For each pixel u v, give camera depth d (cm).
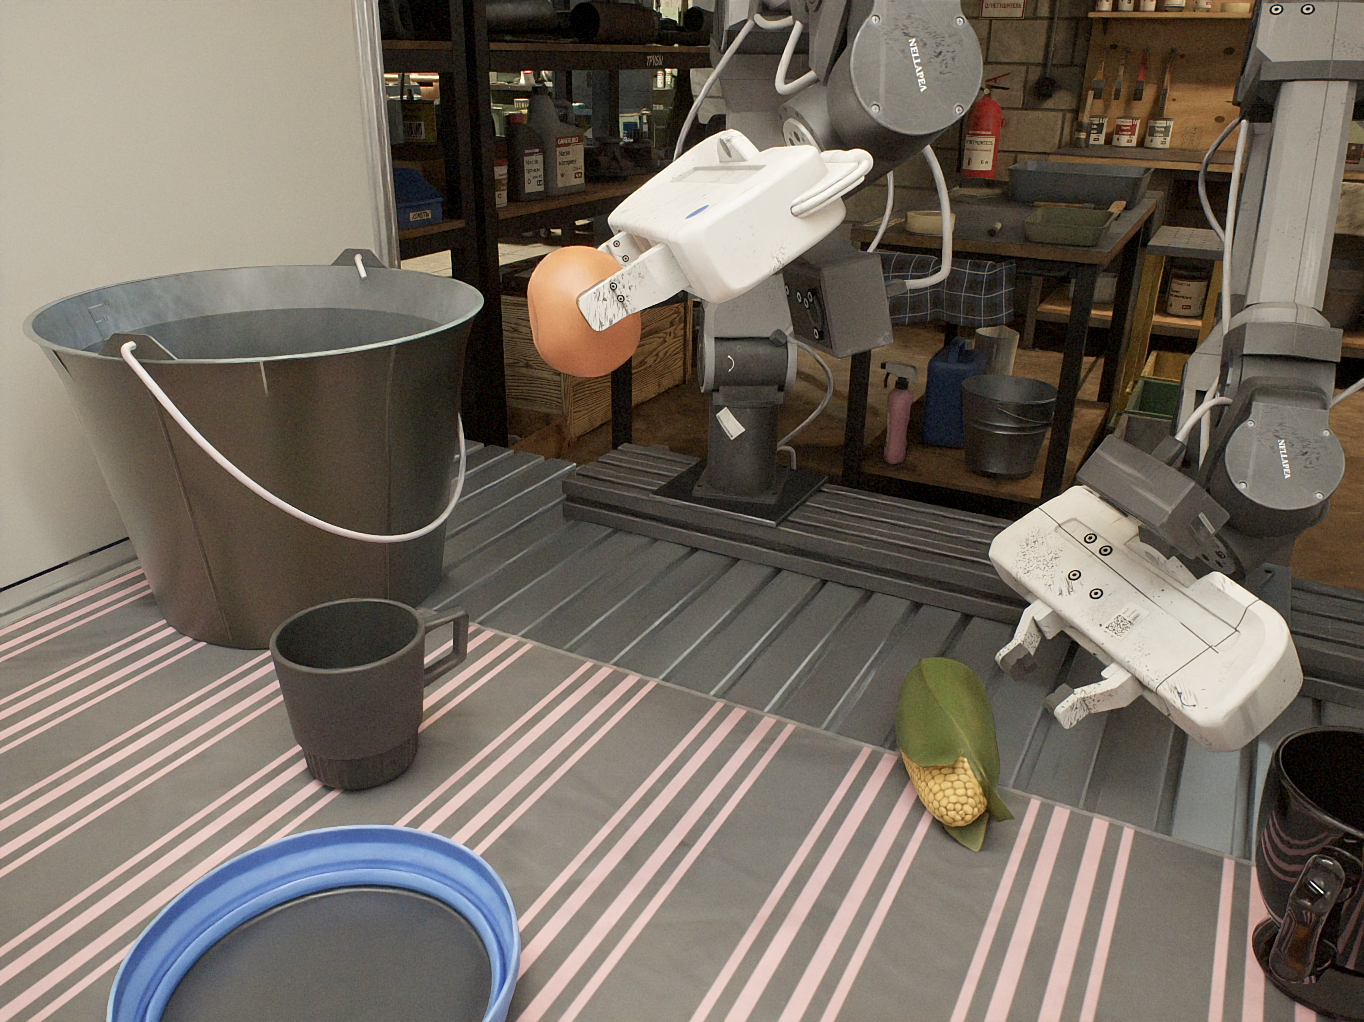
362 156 114.5
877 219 266.3
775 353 92.9
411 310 93.8
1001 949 54.8
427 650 80.9
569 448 360.3
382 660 61.3
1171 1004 51.8
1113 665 61.9
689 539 98.1
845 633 84.5
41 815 63.0
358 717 61.9
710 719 73.2
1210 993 52.5
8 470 87.5
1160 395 295.8
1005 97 518.1
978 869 60.2
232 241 102.1
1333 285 440.2
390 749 64.2
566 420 351.8
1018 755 70.1
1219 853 61.7
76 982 51.9
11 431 87.1
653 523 99.5
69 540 93.5
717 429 96.2
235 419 70.0
